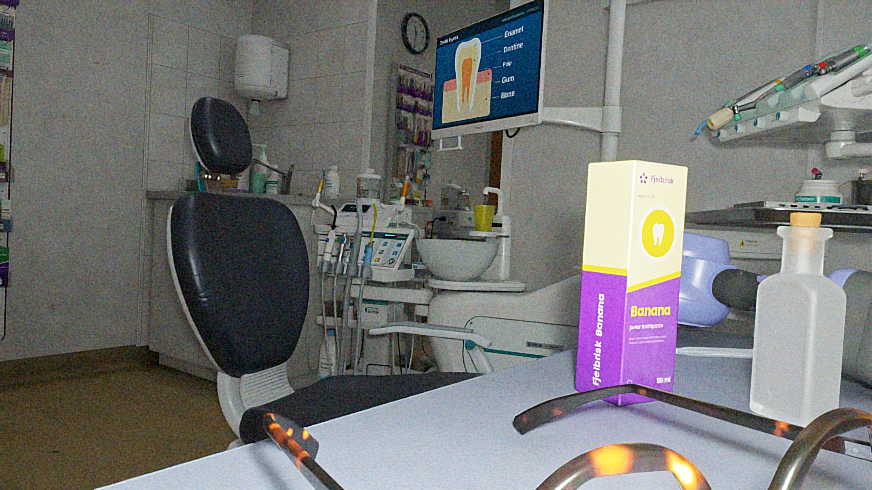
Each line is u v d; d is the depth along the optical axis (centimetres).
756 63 215.3
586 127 173.9
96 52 310.5
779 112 96.6
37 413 252.0
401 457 24.6
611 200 34.0
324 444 25.5
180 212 142.2
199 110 157.3
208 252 144.6
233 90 352.4
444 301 182.5
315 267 304.6
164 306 328.0
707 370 43.3
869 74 86.0
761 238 175.2
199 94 354.7
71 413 254.1
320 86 342.6
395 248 196.4
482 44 177.5
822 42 203.8
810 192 102.0
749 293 48.7
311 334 305.2
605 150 172.5
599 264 34.6
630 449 11.4
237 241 157.7
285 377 167.8
